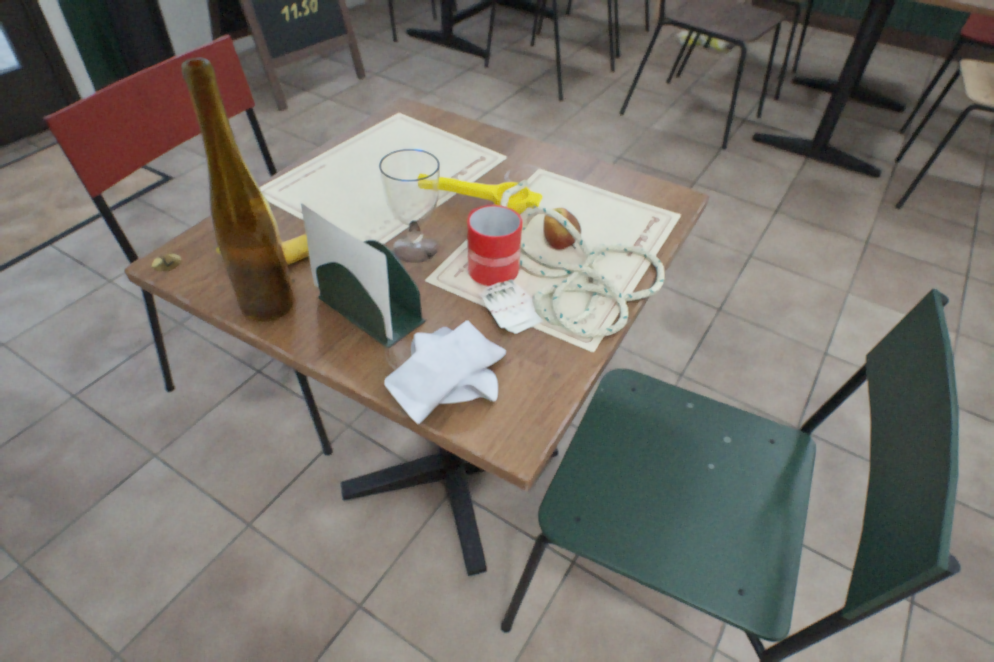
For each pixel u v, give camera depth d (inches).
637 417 46.09
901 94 128.66
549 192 45.40
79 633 50.97
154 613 52.28
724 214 96.14
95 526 57.35
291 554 56.31
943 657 52.36
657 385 48.30
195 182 96.46
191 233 40.51
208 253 39.18
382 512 59.45
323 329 35.02
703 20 103.47
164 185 95.57
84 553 55.57
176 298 36.49
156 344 62.26
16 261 82.04
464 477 59.71
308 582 54.57
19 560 54.91
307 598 53.63
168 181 96.43
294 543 56.99
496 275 37.27
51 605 52.39
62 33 101.59
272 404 67.72
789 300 82.90
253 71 124.22
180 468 61.86
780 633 35.80
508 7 154.60
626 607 54.17
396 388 30.58
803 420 69.10
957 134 117.45
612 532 39.69
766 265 87.86
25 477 60.50
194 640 50.96
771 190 101.39
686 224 43.38
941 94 100.12
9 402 66.54
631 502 41.22
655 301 81.70
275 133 107.71
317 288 37.34
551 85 125.08
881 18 92.09
